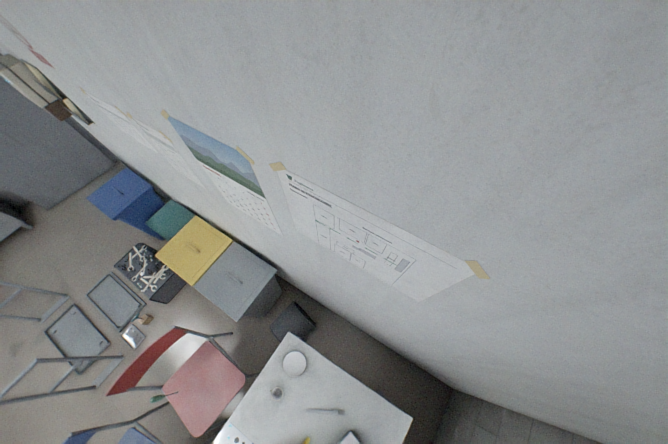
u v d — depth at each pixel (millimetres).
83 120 1283
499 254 301
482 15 139
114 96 686
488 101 174
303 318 1699
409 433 1582
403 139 246
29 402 1662
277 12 209
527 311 366
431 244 371
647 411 398
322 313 1978
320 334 1900
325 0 180
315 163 375
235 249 1601
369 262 587
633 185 161
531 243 257
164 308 2001
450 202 279
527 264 286
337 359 1812
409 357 1639
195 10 258
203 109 438
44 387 1710
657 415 389
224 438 1009
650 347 273
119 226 2397
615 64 123
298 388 1103
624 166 156
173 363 1799
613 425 542
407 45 175
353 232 500
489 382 906
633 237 188
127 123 856
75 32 481
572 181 183
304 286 1703
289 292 2064
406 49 177
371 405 1067
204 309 1997
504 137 188
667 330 239
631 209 173
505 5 130
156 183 1899
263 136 397
